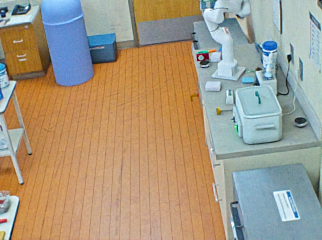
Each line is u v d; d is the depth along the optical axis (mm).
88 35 6624
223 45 3689
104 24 6559
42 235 3917
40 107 5658
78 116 5393
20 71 6192
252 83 3659
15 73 6202
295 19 3250
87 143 4942
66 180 4485
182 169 4434
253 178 2876
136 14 6504
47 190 4392
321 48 2769
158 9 6482
